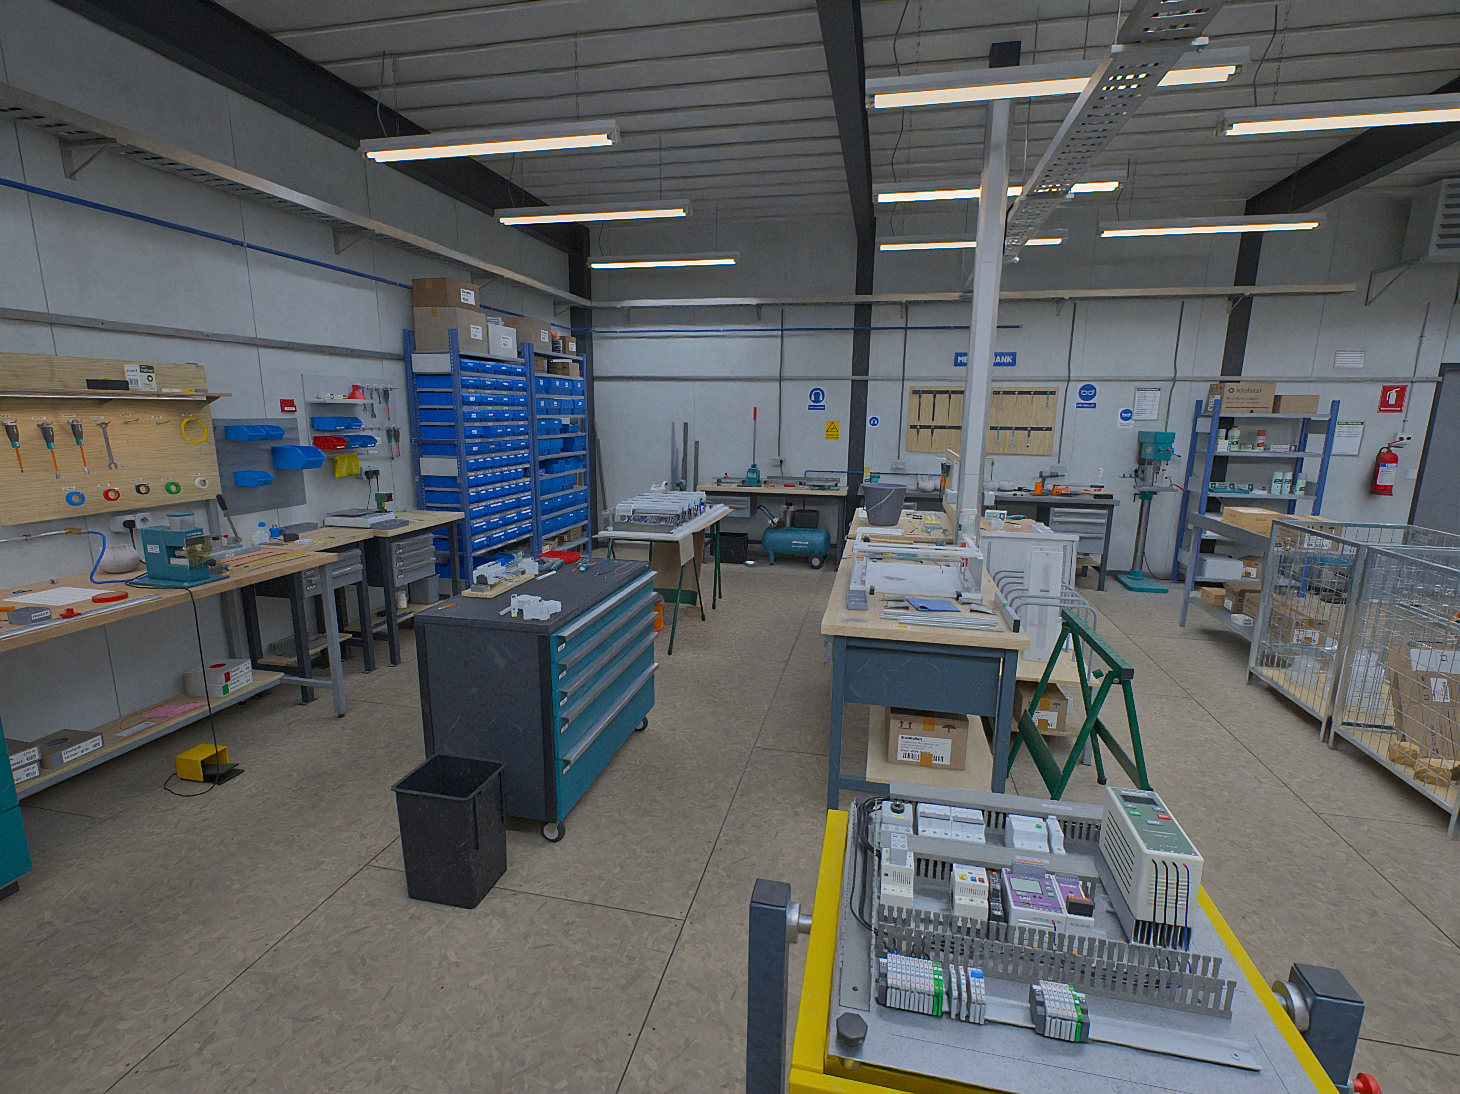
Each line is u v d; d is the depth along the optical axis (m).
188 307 3.483
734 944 2.164
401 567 4.424
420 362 5.003
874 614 2.743
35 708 2.937
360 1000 1.945
